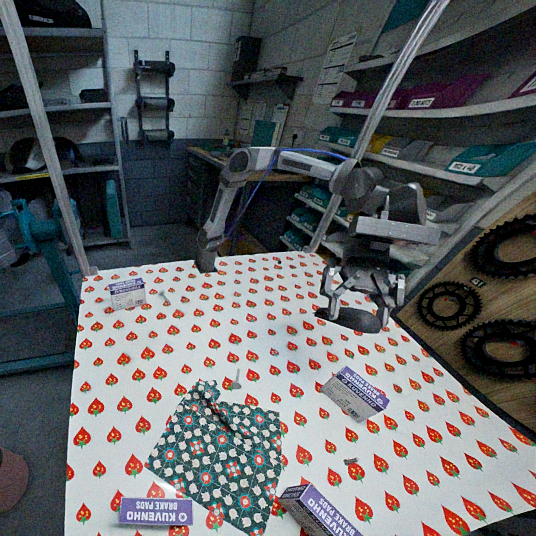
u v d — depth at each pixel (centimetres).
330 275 36.6
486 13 65.4
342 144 102.4
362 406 42.3
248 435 42.3
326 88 116.9
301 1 118.8
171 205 280.8
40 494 95.6
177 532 33.4
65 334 145.4
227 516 34.7
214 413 46.6
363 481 37.2
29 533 85.1
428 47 65.5
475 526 31.6
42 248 99.0
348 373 44.0
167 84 185.8
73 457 41.1
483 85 65.6
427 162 80.7
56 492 96.5
